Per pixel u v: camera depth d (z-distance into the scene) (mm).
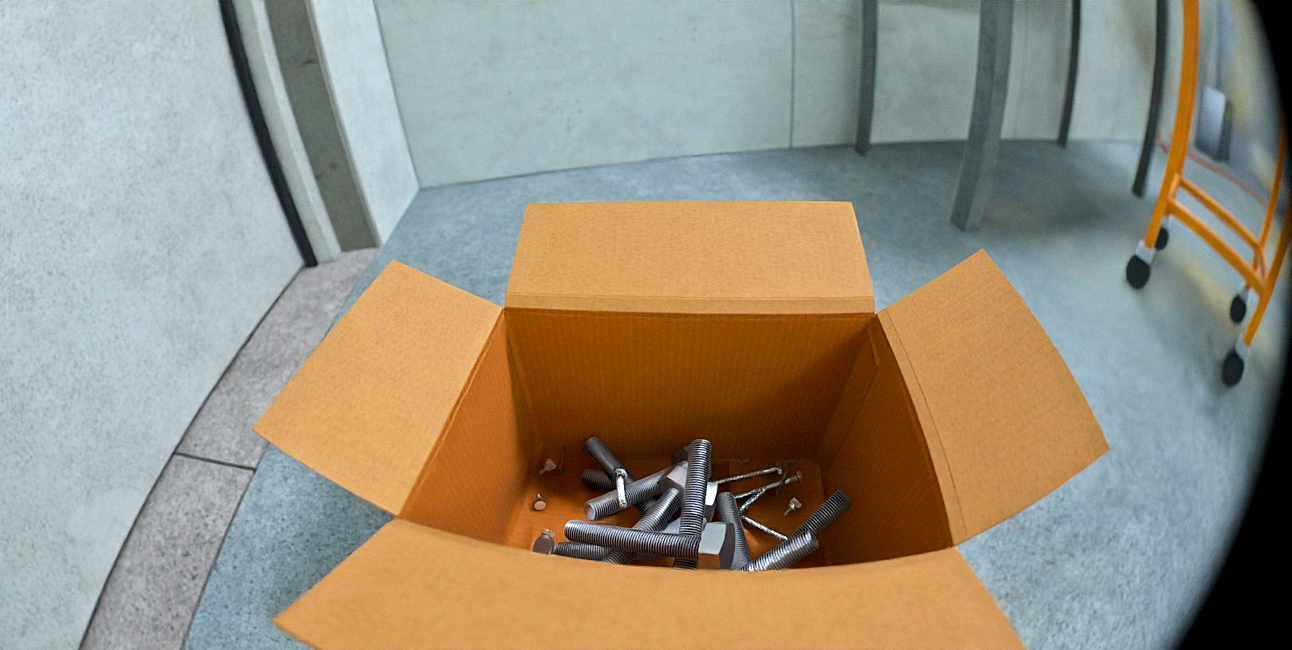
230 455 480
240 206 708
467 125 1094
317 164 843
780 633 115
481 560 177
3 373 228
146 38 468
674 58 995
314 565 352
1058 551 168
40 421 265
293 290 834
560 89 1044
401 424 258
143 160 484
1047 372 139
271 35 706
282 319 749
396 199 1027
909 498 188
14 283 263
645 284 344
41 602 159
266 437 218
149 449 424
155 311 490
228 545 362
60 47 313
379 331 307
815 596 130
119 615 243
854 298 291
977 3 805
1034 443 124
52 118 318
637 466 426
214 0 612
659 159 1131
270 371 627
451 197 1110
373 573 159
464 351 319
